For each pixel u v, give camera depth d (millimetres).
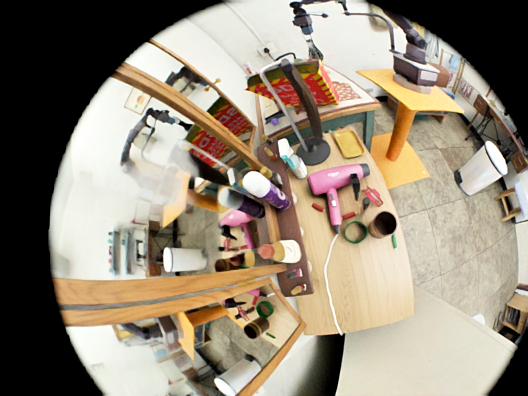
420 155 883
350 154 450
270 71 211
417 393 88
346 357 343
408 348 253
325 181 407
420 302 474
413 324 354
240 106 460
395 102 797
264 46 358
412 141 909
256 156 520
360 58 470
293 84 193
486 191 477
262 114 565
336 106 414
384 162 1027
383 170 1031
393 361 236
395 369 202
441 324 250
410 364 188
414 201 924
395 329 386
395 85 291
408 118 477
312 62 168
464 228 676
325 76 214
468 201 644
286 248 308
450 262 737
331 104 418
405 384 135
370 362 277
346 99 397
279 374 276
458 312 231
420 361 175
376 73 323
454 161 694
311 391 373
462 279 647
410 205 939
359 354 336
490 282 411
